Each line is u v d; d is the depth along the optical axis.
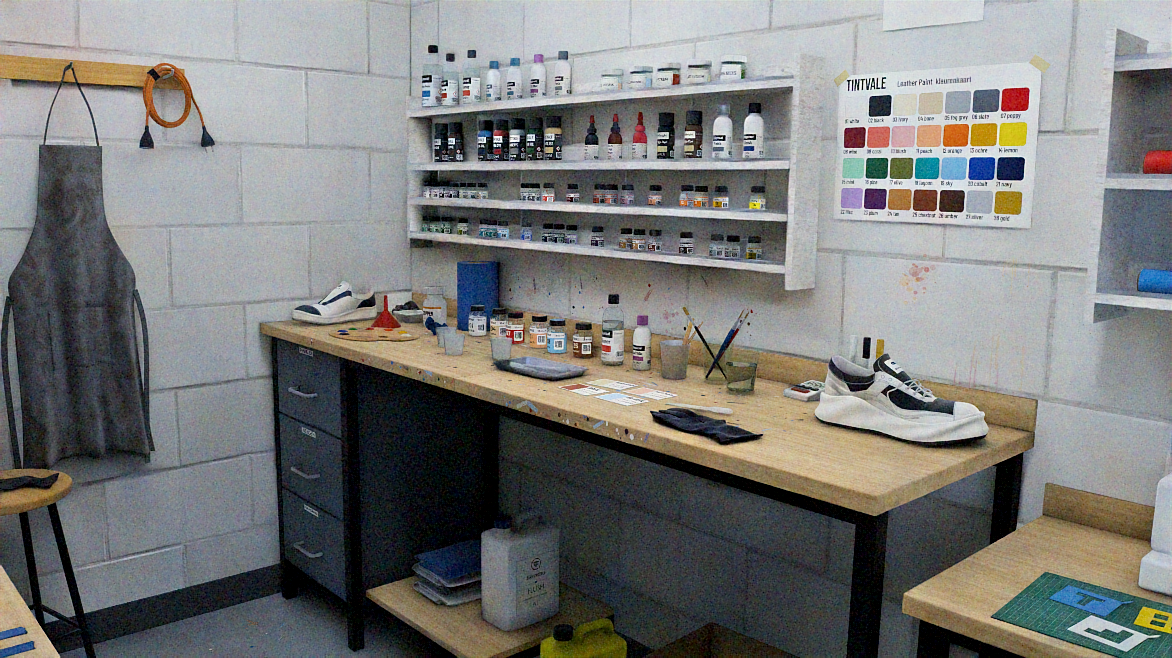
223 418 2.860
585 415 1.789
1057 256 1.657
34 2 2.378
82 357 2.469
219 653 2.637
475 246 2.963
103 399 2.569
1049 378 1.688
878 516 1.377
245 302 2.868
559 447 2.739
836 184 1.978
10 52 2.356
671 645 2.137
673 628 2.455
